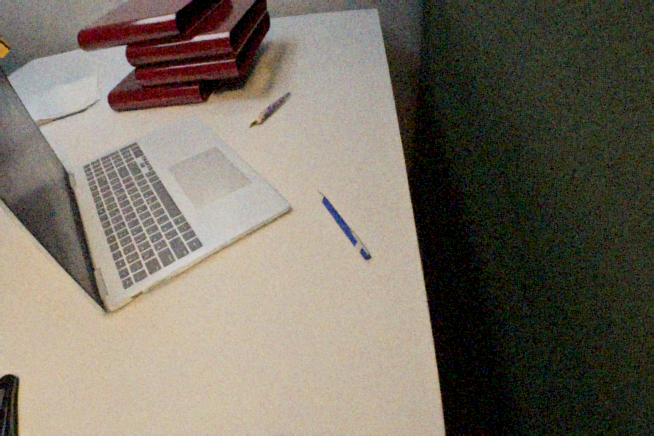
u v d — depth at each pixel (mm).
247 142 616
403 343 337
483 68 557
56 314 403
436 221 1021
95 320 392
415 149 1468
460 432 723
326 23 1027
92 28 643
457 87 735
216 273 422
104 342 371
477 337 622
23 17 1217
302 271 410
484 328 583
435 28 940
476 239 629
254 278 411
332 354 338
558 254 340
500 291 508
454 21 726
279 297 389
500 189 504
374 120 620
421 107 1269
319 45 903
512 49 434
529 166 405
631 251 231
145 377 340
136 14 659
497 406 506
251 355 346
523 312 425
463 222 719
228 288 405
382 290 381
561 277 334
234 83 796
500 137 497
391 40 1219
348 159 549
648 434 195
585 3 265
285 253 432
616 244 249
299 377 326
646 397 205
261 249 440
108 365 352
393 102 656
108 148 663
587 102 280
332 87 726
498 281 517
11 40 1285
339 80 745
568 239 321
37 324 395
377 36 907
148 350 360
